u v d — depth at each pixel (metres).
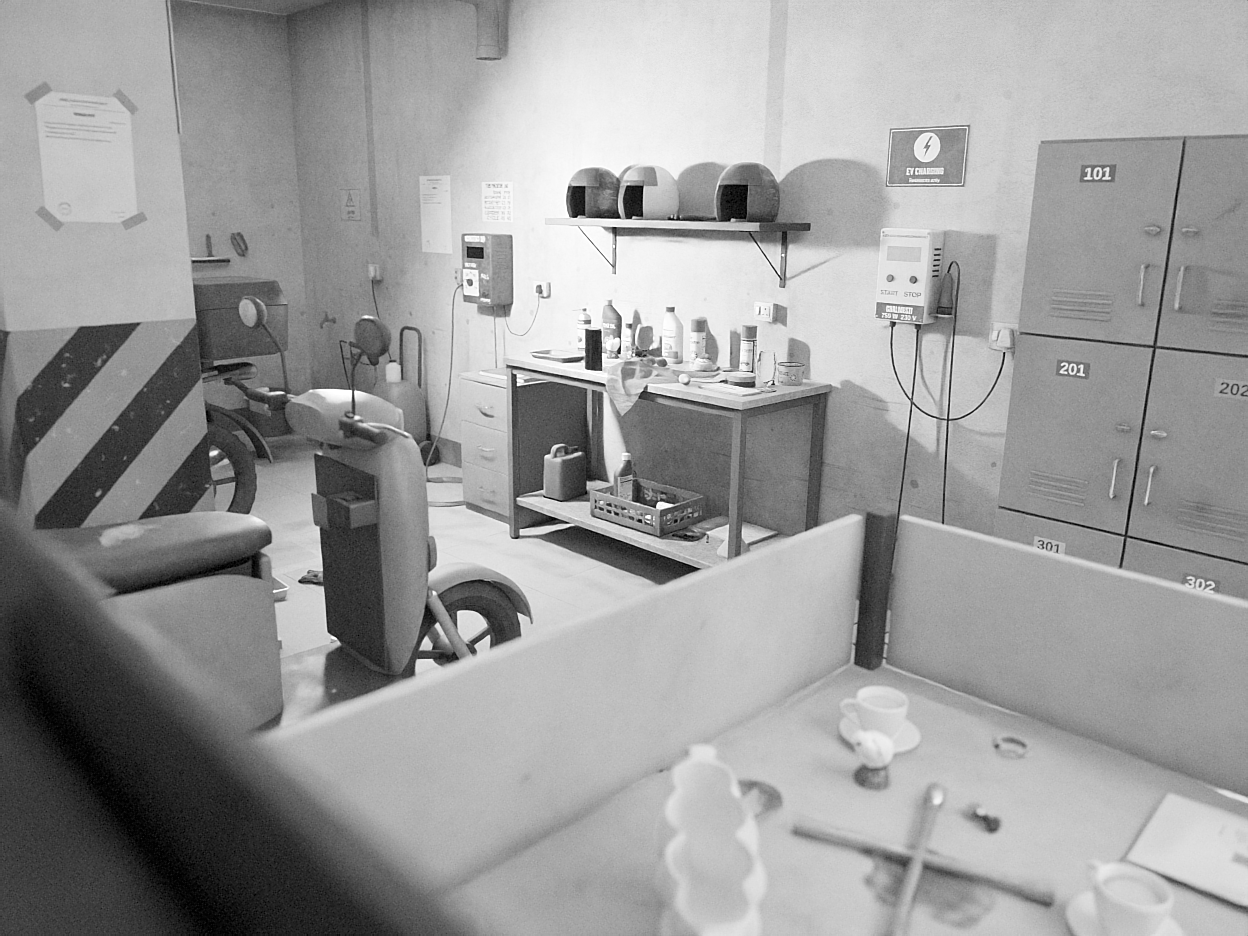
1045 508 2.774
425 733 1.214
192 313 2.562
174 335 2.540
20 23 2.165
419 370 5.615
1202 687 1.527
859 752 1.538
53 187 2.275
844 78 3.471
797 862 1.365
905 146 3.348
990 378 3.277
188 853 0.402
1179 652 1.543
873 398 3.617
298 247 6.601
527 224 4.869
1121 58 2.816
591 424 4.689
